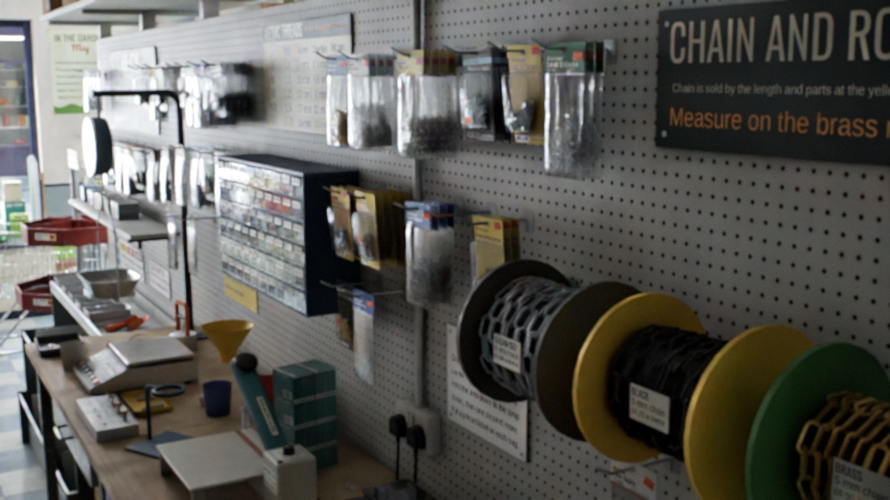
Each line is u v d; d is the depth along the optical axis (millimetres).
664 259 1523
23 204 8221
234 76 3021
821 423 1058
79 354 3271
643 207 1555
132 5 3963
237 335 2932
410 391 2316
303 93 2707
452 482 2177
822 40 1225
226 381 2881
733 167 1384
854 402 1072
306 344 2869
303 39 2674
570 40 1678
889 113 1152
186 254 3641
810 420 1053
